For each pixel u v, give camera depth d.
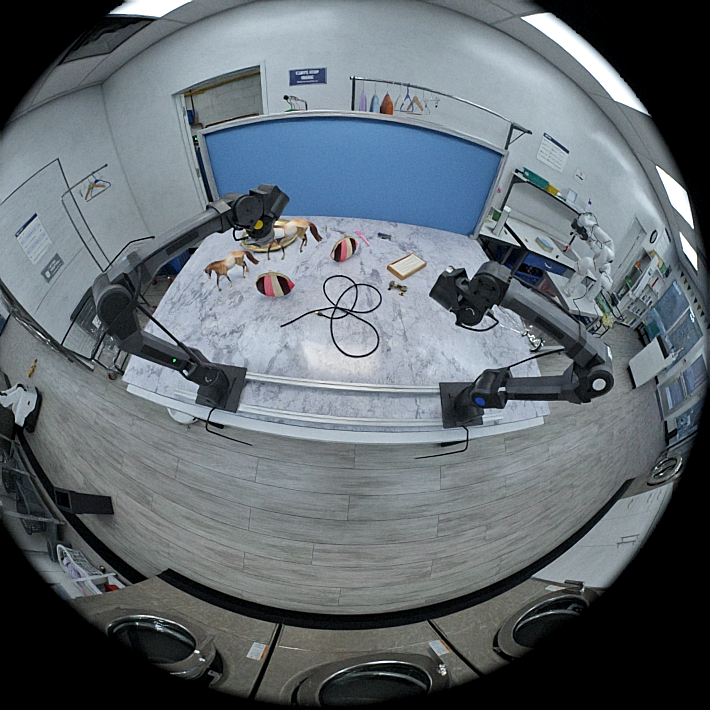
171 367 0.361
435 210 1.043
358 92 1.039
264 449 1.258
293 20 0.452
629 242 1.035
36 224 0.504
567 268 1.248
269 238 0.465
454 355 0.654
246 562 0.763
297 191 1.049
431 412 0.549
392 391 0.570
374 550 0.854
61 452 0.812
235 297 0.796
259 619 0.389
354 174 0.947
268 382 0.595
